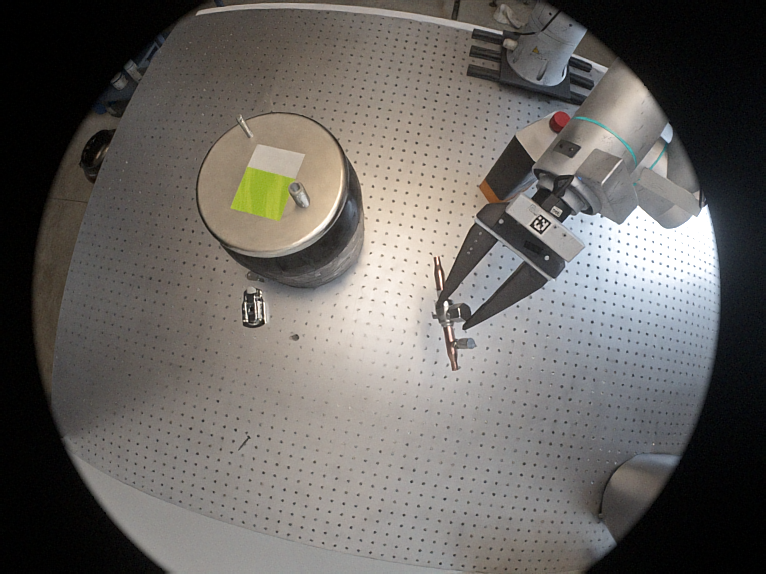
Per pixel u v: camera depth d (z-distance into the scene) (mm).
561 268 361
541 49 567
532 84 648
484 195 644
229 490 587
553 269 362
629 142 276
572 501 577
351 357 613
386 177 654
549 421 596
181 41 705
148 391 609
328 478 589
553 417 597
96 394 608
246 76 689
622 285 624
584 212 361
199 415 603
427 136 662
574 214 347
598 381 603
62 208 1618
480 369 609
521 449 591
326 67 685
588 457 587
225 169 392
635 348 609
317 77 681
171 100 682
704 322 612
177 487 587
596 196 305
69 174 1643
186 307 627
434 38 692
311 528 578
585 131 294
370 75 680
